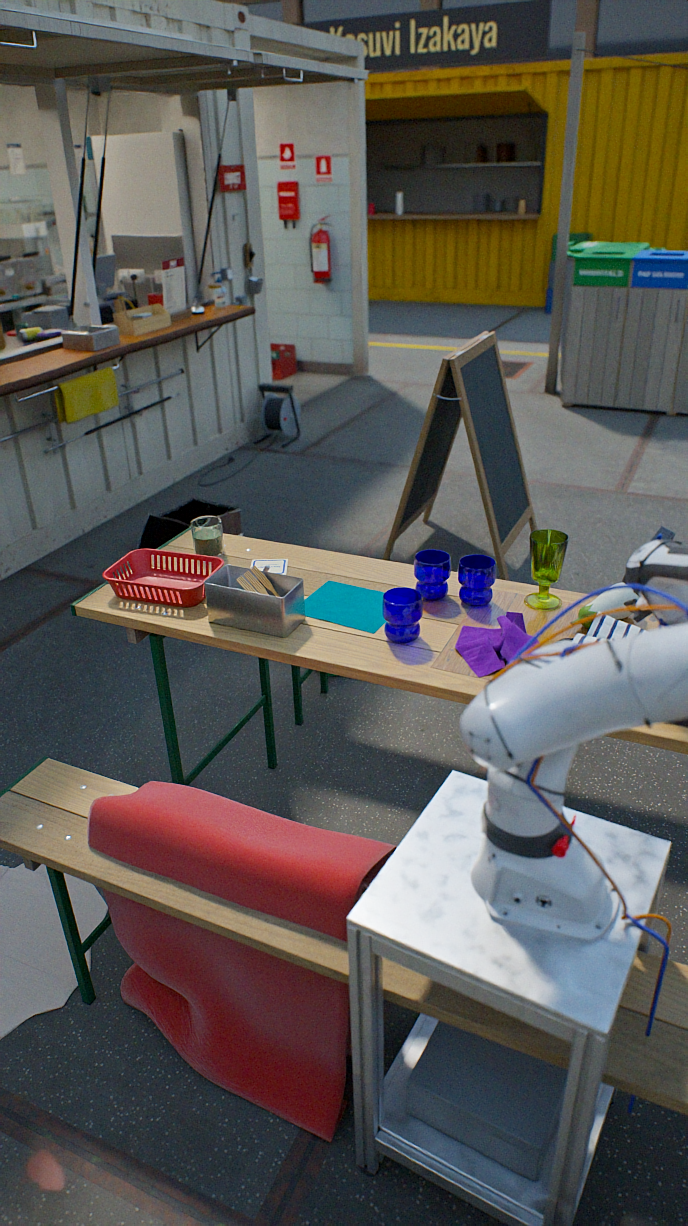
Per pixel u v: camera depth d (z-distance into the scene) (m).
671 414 5.951
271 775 2.594
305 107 6.459
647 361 5.825
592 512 4.397
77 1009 1.888
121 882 1.602
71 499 4.234
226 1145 1.614
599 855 1.257
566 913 1.210
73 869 1.640
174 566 2.145
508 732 1.044
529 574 3.773
